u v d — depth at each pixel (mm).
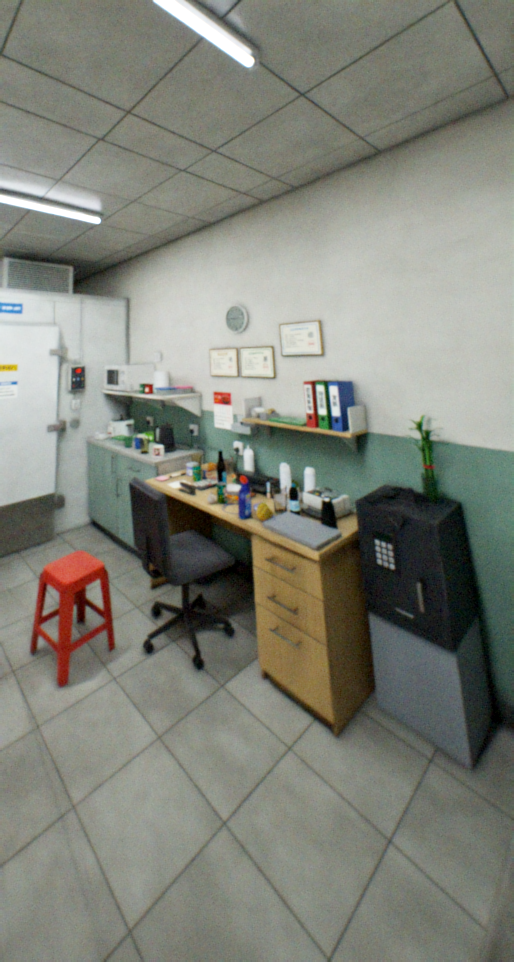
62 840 1296
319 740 1608
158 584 2724
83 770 1516
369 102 1826
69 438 3793
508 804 1364
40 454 3514
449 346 1932
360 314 2305
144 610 2467
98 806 1392
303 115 1912
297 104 1826
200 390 3375
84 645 2179
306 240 2648
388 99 1808
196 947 1053
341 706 1662
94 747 1604
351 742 1596
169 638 2215
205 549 2342
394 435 2099
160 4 1290
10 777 1498
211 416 3239
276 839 1283
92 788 1451
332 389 2192
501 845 1252
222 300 3253
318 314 2527
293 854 1244
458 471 1858
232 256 3204
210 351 3293
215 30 1357
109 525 3424
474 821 1317
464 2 1313
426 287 2036
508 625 1671
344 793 1412
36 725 1708
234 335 3109
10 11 1301
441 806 1363
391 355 2146
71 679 1949
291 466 2589
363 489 2204
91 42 1437
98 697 1841
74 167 2363
